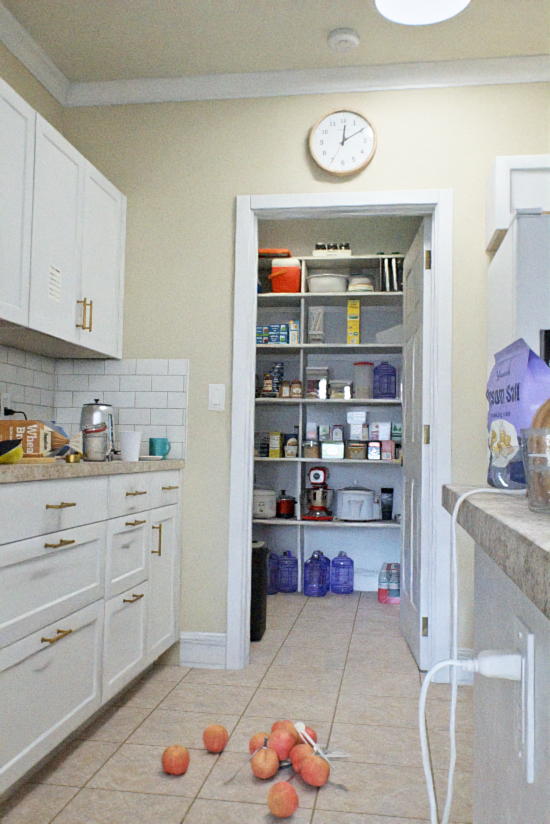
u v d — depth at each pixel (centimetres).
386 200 329.9
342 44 304.7
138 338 345.6
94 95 352.7
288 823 194.9
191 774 223.0
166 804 203.9
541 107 323.3
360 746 246.6
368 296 500.4
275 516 518.0
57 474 210.0
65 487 217.3
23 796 206.9
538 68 321.4
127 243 348.9
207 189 344.4
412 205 329.6
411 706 286.4
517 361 110.5
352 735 256.0
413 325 373.2
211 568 334.6
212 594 333.9
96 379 346.8
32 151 259.2
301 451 508.3
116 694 286.5
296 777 222.3
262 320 545.8
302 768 216.3
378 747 246.1
